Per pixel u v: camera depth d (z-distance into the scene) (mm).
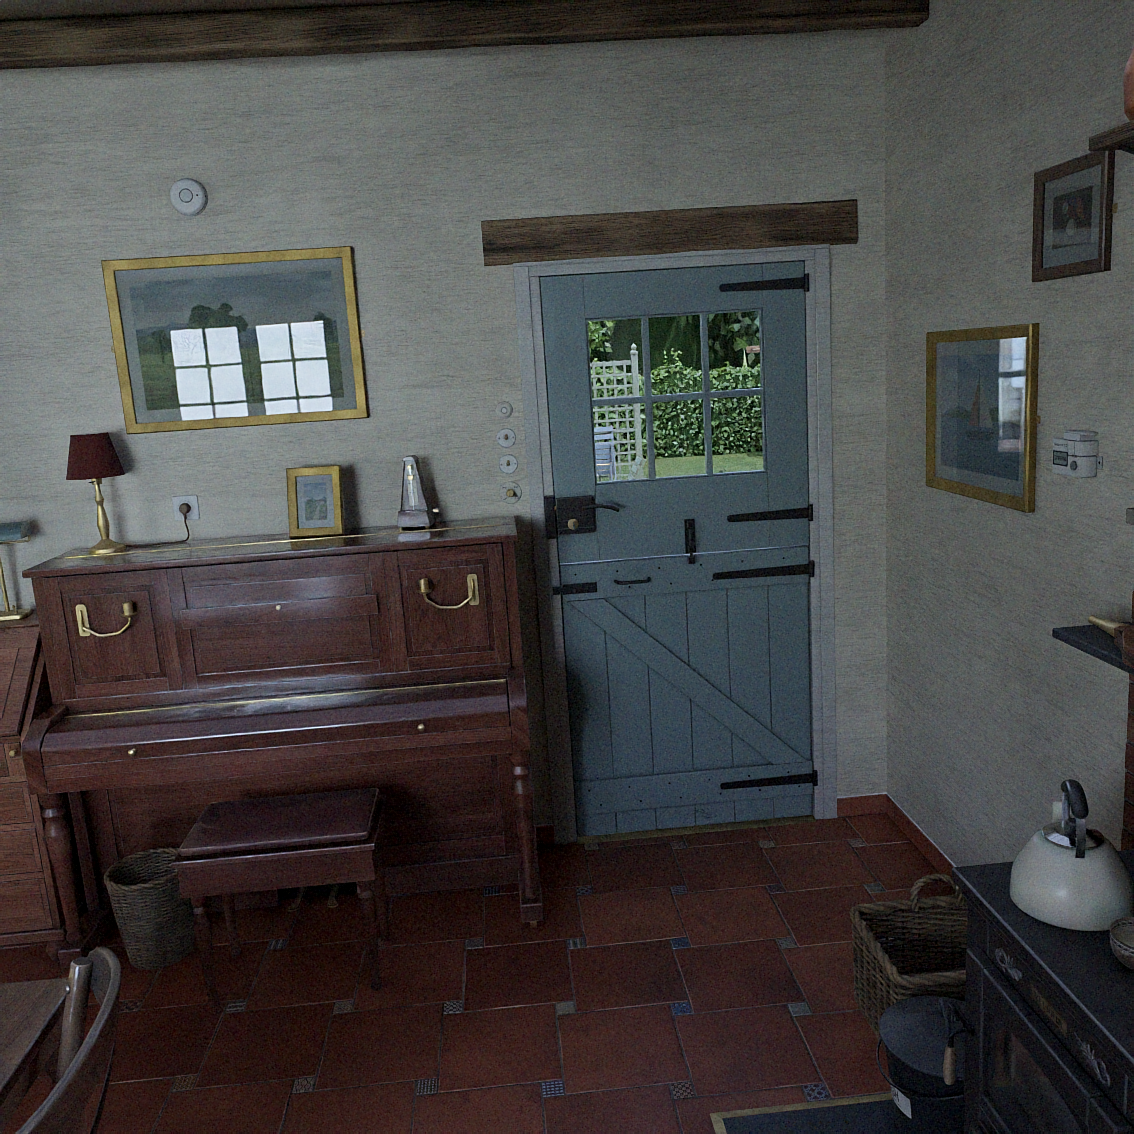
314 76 3242
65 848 3066
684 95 3335
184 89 3221
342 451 3472
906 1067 2174
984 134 2747
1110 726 2379
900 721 3672
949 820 3317
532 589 3613
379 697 3125
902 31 3207
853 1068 2522
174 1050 2762
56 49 2858
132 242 3295
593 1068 2584
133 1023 2892
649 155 3363
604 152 3351
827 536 3650
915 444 3353
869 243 3471
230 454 3446
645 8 2950
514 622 3246
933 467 3201
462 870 3411
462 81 3277
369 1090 2558
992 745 2976
